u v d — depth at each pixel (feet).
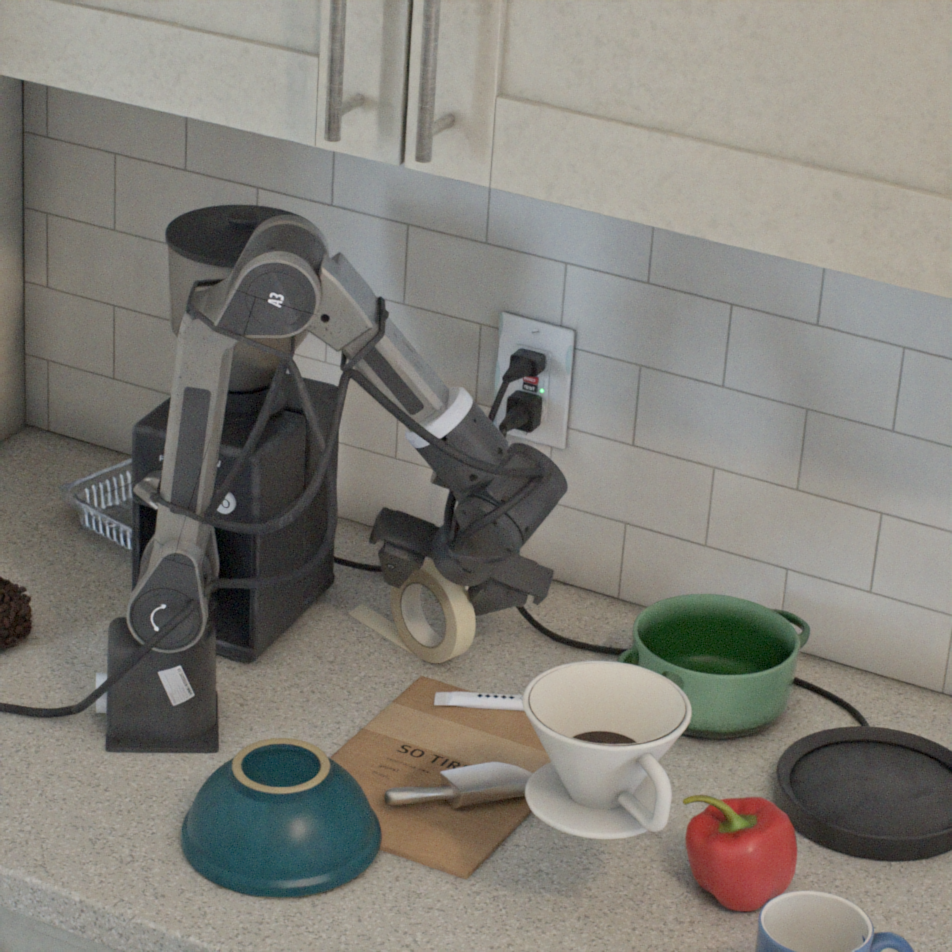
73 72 7.040
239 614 7.825
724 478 7.835
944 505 7.552
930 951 6.682
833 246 6.268
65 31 7.003
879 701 7.727
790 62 6.171
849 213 6.218
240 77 6.817
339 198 8.063
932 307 7.345
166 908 6.655
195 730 7.306
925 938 6.729
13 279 8.670
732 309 7.620
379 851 6.931
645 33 6.306
